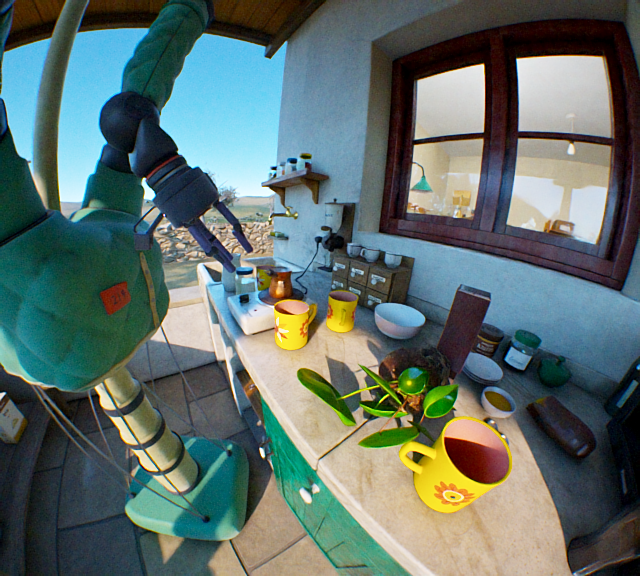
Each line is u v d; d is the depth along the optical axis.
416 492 0.178
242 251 5.862
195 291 1.394
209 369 1.434
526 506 0.121
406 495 0.176
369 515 0.157
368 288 0.690
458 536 0.117
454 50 0.460
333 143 0.886
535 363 0.389
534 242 0.470
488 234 0.589
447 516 0.142
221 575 0.333
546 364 0.319
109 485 0.497
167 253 4.507
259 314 0.499
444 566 0.091
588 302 0.286
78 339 0.185
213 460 0.674
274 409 0.324
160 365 1.225
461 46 0.426
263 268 0.830
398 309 0.608
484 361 0.396
